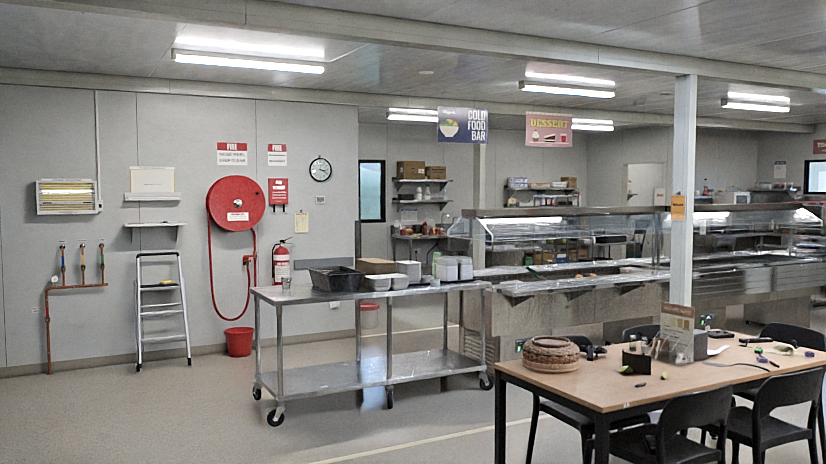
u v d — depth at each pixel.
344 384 4.847
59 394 5.318
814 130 10.883
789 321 7.450
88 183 5.971
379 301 9.610
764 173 11.697
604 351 3.600
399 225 10.861
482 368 5.356
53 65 5.498
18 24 4.110
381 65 5.518
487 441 4.325
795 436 3.262
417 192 10.846
